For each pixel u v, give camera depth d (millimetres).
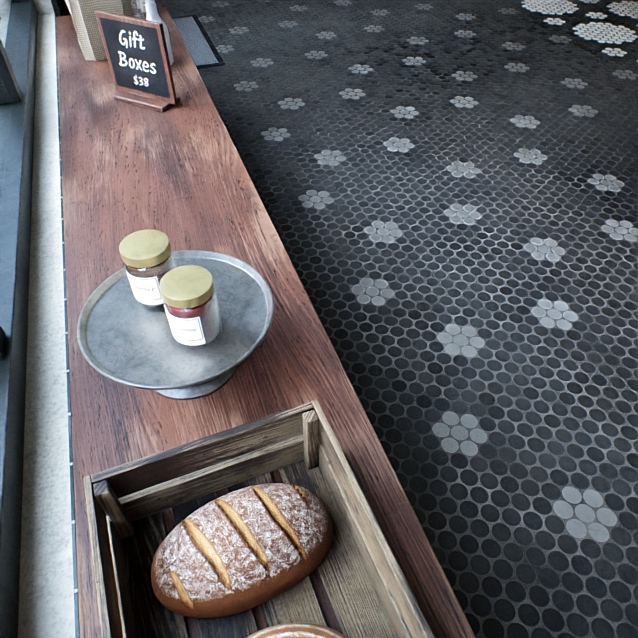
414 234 1931
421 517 1214
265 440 676
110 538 623
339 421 803
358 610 617
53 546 680
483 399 1434
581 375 1486
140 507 672
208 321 733
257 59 3065
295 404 825
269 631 536
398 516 702
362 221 1988
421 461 1310
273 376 863
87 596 639
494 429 1370
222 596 575
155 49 1421
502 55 3067
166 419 809
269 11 3641
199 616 593
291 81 2852
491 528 1195
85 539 685
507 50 3118
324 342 912
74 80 1668
